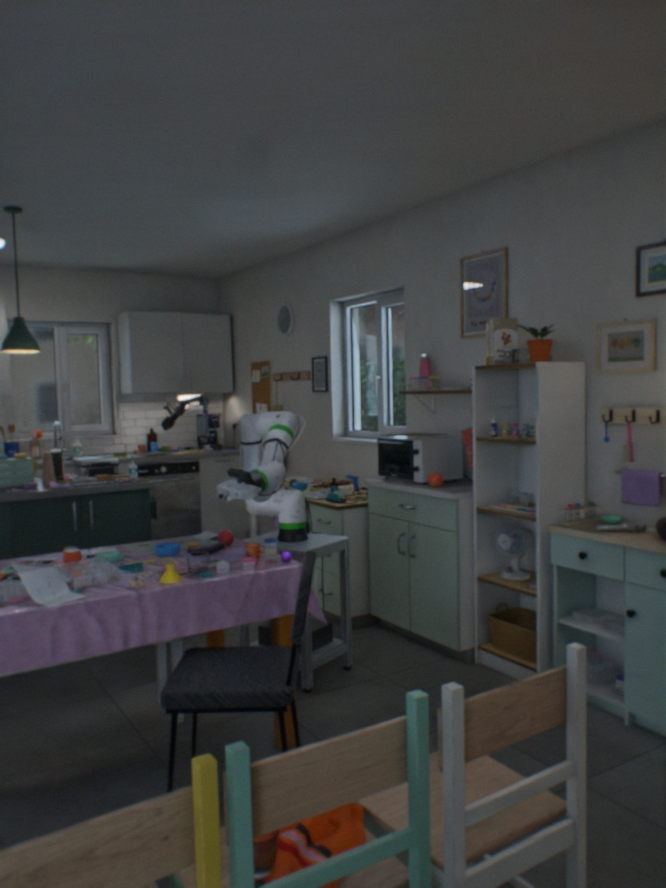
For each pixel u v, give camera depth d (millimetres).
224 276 6986
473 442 3712
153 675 3733
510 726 1572
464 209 4149
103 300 6547
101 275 6527
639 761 2769
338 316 5465
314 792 1325
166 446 6531
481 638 3790
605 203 3359
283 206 4407
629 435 3262
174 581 2642
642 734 2982
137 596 2527
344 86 2690
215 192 4065
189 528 6440
